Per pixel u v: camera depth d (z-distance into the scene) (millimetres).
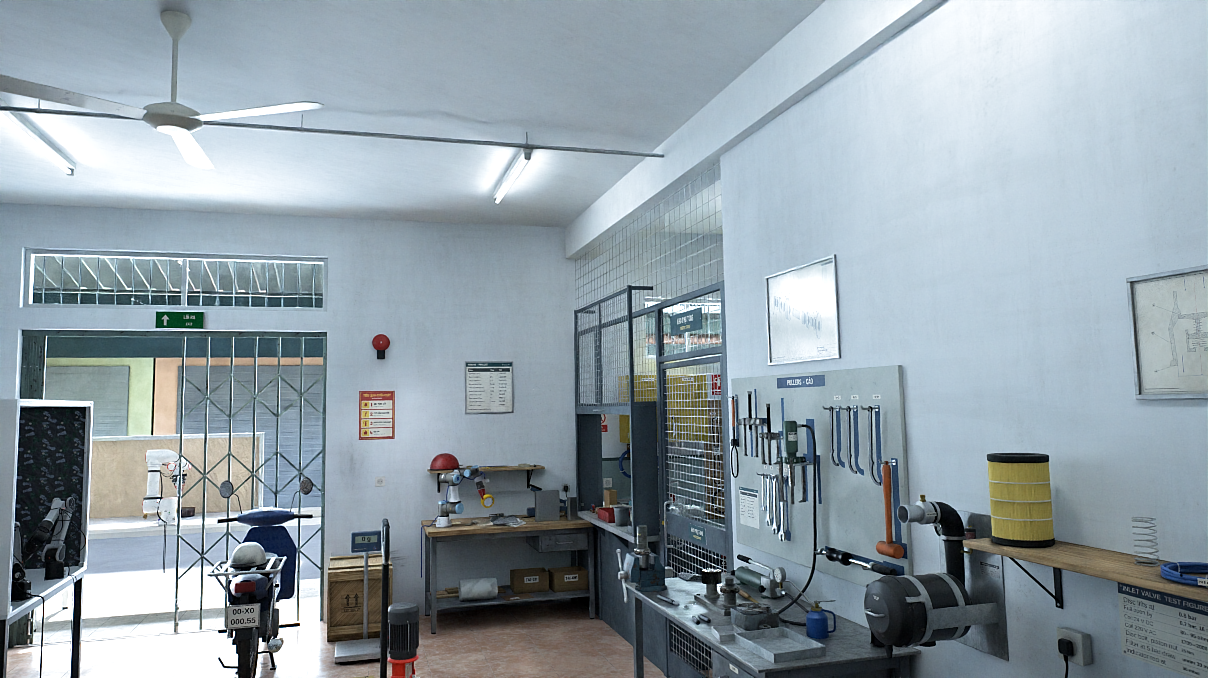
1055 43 2391
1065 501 2344
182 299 6881
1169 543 2043
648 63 4060
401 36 3716
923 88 2950
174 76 3465
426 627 6663
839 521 3400
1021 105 2512
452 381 7339
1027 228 2485
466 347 7402
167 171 5728
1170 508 2041
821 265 3582
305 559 9803
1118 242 2187
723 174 4564
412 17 3537
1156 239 2083
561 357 7639
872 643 3022
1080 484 2296
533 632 6458
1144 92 2119
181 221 6840
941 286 2850
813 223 3656
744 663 2842
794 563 3789
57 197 6360
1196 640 1974
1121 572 1921
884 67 3170
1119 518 2177
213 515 7738
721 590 3510
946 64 2835
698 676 4851
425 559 7064
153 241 6767
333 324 7101
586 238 7037
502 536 6684
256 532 6246
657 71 4160
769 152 4054
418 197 6560
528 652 5936
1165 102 2063
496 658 5808
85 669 5729
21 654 6117
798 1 3458
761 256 4125
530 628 6576
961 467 2748
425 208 6925
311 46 3801
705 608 3582
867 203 3269
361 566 6409
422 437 7220
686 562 5505
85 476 4903
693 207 7064
